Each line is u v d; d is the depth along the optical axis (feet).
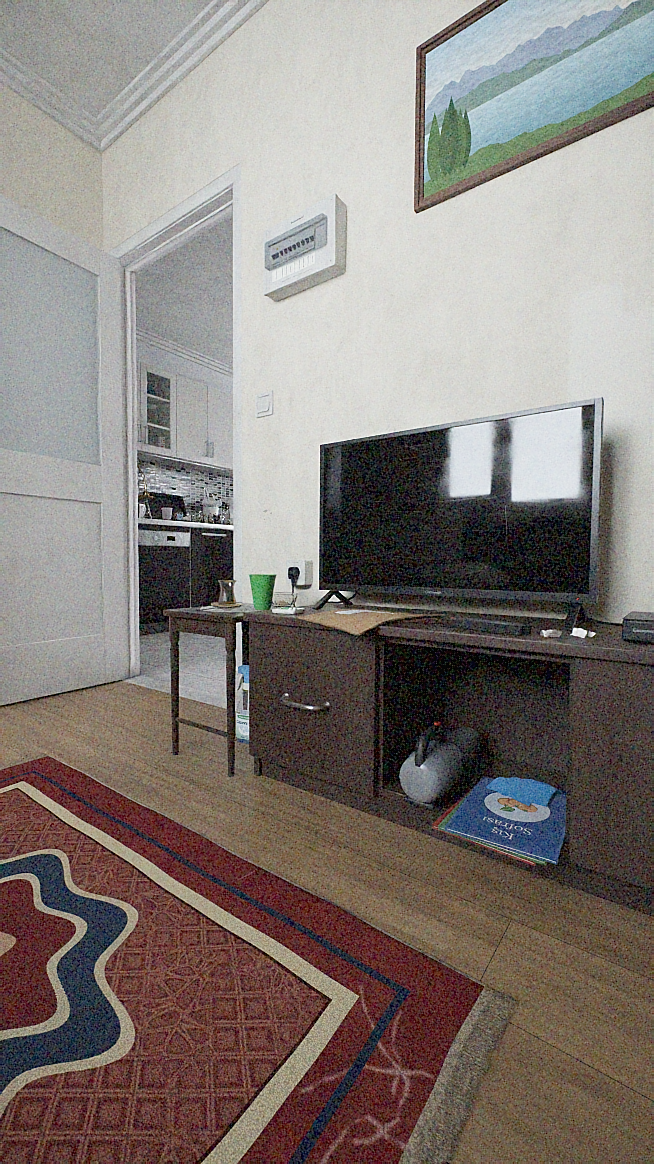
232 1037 1.994
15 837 3.417
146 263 7.735
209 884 2.934
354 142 5.030
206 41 6.171
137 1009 2.116
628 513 3.721
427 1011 2.115
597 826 2.767
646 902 2.729
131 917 2.660
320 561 4.839
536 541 3.652
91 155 7.629
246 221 5.963
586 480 3.442
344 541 4.673
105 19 6.077
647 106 3.541
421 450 4.174
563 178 3.906
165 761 4.766
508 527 3.769
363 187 4.985
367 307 5.005
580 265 3.856
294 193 5.512
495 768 4.035
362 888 2.935
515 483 3.727
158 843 3.355
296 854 3.271
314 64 5.291
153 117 6.962
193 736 5.446
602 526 3.826
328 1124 1.689
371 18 4.867
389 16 4.751
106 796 4.016
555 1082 1.847
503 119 4.137
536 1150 1.633
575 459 3.479
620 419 3.731
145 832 3.490
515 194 4.124
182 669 8.772
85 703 6.668
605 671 2.718
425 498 4.167
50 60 6.581
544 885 2.972
